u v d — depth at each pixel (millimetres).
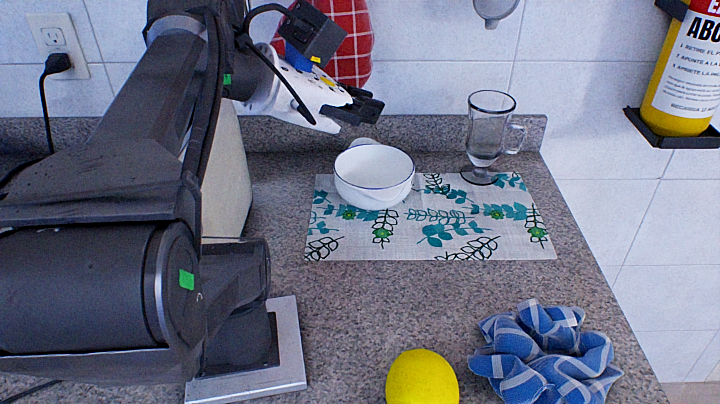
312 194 846
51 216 224
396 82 886
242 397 547
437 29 829
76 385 564
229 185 685
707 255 1167
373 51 850
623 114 932
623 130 953
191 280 247
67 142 926
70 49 830
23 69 858
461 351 604
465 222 790
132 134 269
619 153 986
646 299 1260
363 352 602
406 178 835
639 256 1164
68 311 207
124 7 797
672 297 1257
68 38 819
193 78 343
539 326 579
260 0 795
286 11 495
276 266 714
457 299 668
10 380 568
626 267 1186
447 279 696
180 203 240
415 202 828
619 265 1181
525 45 848
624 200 1060
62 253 212
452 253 735
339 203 826
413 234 767
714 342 1380
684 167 1009
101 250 214
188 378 289
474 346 610
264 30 825
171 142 290
